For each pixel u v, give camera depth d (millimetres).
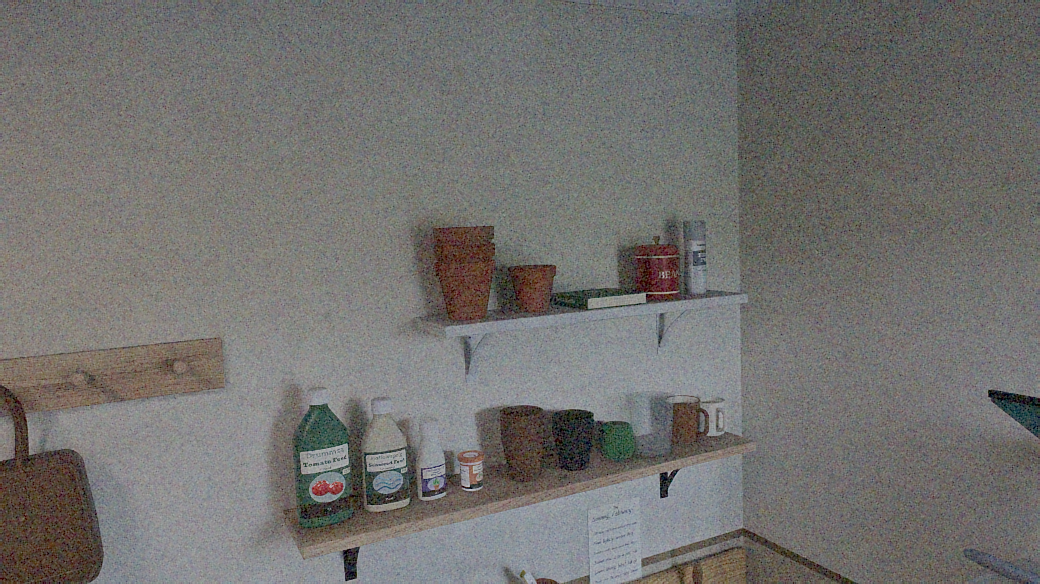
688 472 1840
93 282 1218
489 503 1373
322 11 1361
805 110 1657
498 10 1525
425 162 1472
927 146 1409
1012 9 1256
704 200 1811
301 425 1287
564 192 1625
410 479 1498
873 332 1546
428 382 1503
